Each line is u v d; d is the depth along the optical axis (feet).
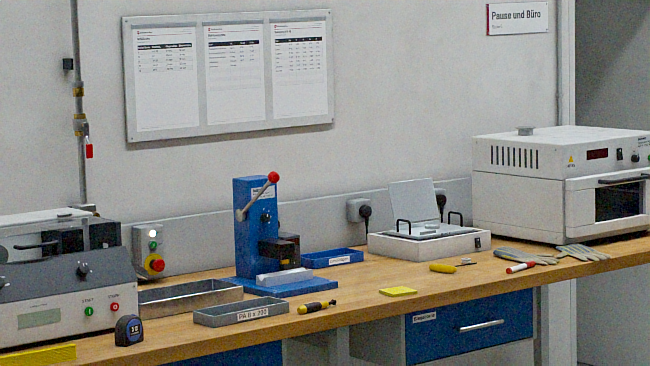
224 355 11.755
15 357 10.632
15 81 12.927
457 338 13.336
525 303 13.845
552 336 17.498
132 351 11.100
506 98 16.679
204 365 11.644
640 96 20.315
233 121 14.337
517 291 13.764
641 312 20.703
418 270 13.945
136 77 13.623
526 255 14.341
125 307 11.758
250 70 14.409
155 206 13.927
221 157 14.344
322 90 14.981
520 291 13.789
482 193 15.612
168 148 13.960
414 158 15.898
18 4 12.881
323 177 15.147
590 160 14.911
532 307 13.919
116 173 13.635
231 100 14.301
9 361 10.607
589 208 14.794
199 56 14.031
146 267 13.606
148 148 13.824
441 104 16.072
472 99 16.353
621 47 20.501
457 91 16.203
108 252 11.787
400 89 15.689
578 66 21.191
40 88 13.082
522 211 15.164
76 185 13.388
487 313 13.545
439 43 15.976
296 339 14.173
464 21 16.176
